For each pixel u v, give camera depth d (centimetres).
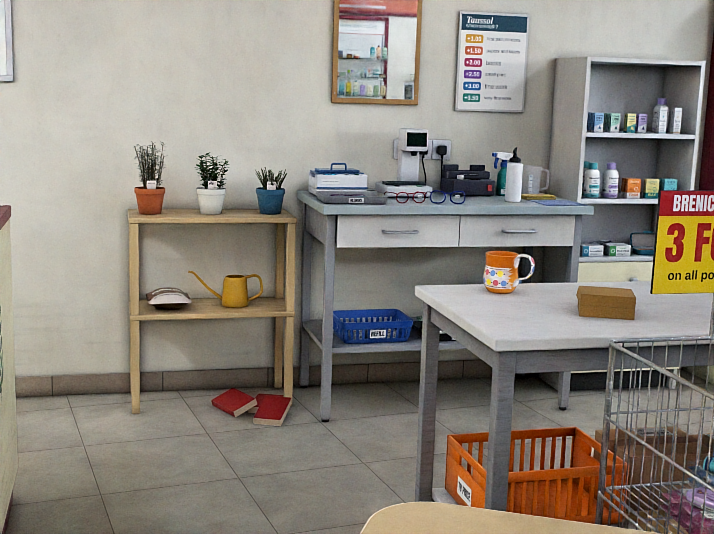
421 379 272.9
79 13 383.2
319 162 416.5
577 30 433.0
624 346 222.0
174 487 318.1
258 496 313.1
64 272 399.8
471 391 430.4
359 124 417.6
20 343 400.9
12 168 387.8
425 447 274.5
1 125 383.9
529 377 454.5
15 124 385.1
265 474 331.1
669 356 228.7
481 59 424.0
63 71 385.7
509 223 385.7
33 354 402.9
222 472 331.7
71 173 393.4
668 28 443.1
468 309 242.6
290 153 412.9
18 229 392.5
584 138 410.4
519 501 270.3
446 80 423.1
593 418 399.3
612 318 237.3
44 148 389.3
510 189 394.7
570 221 391.8
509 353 217.7
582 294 237.7
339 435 370.6
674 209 204.7
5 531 282.7
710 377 454.4
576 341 218.8
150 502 306.1
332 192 387.6
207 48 397.1
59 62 384.8
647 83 444.5
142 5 388.2
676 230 205.7
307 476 330.5
